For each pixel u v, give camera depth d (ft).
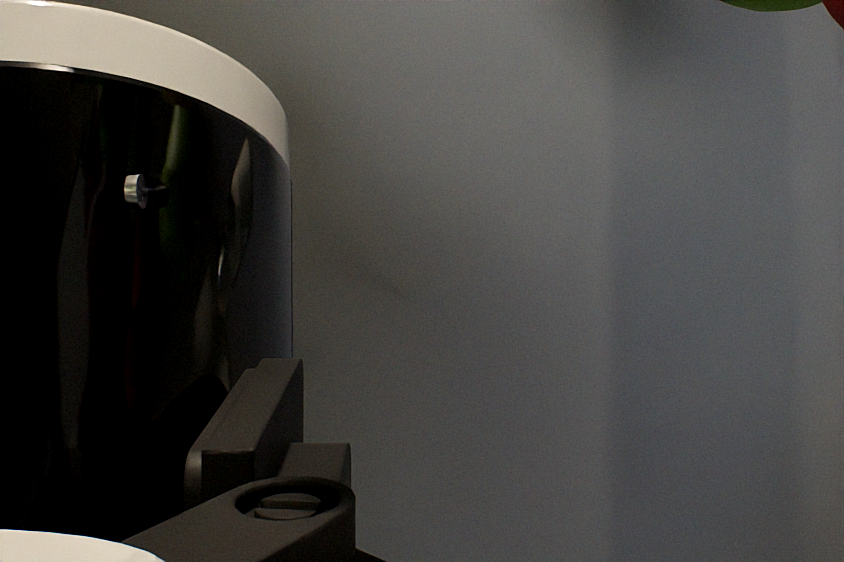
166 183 0.450
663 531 1.009
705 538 1.009
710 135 0.954
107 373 0.402
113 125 0.444
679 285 0.974
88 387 0.396
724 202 0.962
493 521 1.008
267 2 0.940
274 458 0.360
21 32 0.447
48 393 0.388
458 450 0.999
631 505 1.005
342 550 0.289
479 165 0.959
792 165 0.957
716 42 0.942
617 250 0.970
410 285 0.976
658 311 0.978
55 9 0.456
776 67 0.945
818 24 0.939
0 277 0.399
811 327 0.979
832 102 0.949
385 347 0.985
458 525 1.009
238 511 0.289
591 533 1.009
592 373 0.987
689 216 0.965
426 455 0.999
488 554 1.013
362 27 0.942
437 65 0.947
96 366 0.400
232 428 0.338
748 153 0.956
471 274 0.974
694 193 0.962
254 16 0.942
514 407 0.992
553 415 0.993
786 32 0.940
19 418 0.380
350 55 0.946
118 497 0.387
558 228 0.967
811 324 0.978
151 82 0.466
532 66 0.946
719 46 0.942
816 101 0.949
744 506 1.004
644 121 0.952
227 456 0.316
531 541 1.011
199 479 0.321
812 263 0.970
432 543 1.012
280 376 0.406
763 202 0.962
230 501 0.296
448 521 1.009
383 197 0.964
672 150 0.956
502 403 0.992
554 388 0.989
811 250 0.968
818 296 0.974
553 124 0.953
